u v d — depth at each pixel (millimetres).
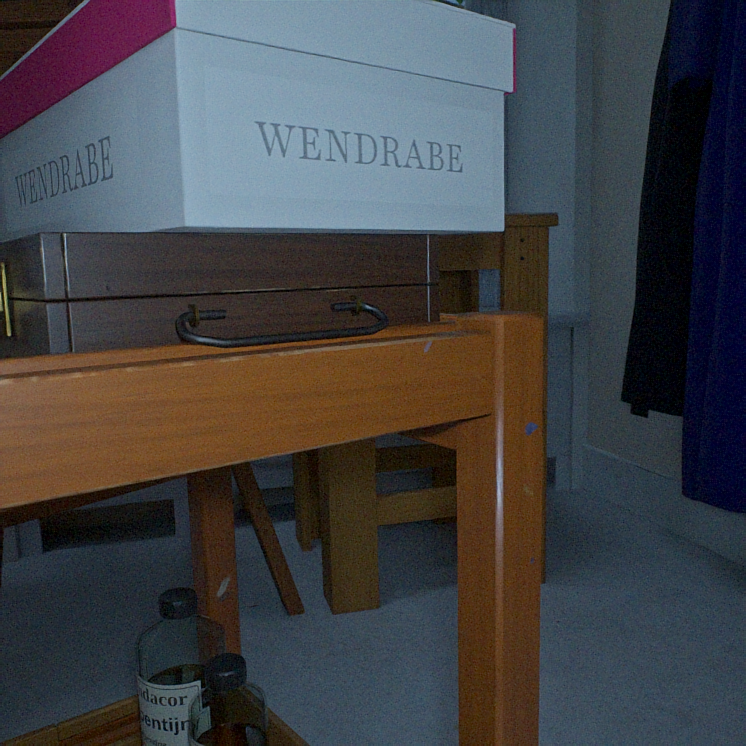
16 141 468
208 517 733
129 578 1404
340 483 1206
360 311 384
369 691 1008
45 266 299
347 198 340
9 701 1002
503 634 401
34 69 412
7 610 1279
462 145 383
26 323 334
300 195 324
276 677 1049
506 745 412
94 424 264
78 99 372
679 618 1189
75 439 260
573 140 1770
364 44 333
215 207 299
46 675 1067
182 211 293
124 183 336
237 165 303
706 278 1245
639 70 1592
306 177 325
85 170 374
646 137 1586
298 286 370
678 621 1179
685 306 1350
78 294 308
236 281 349
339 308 378
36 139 433
